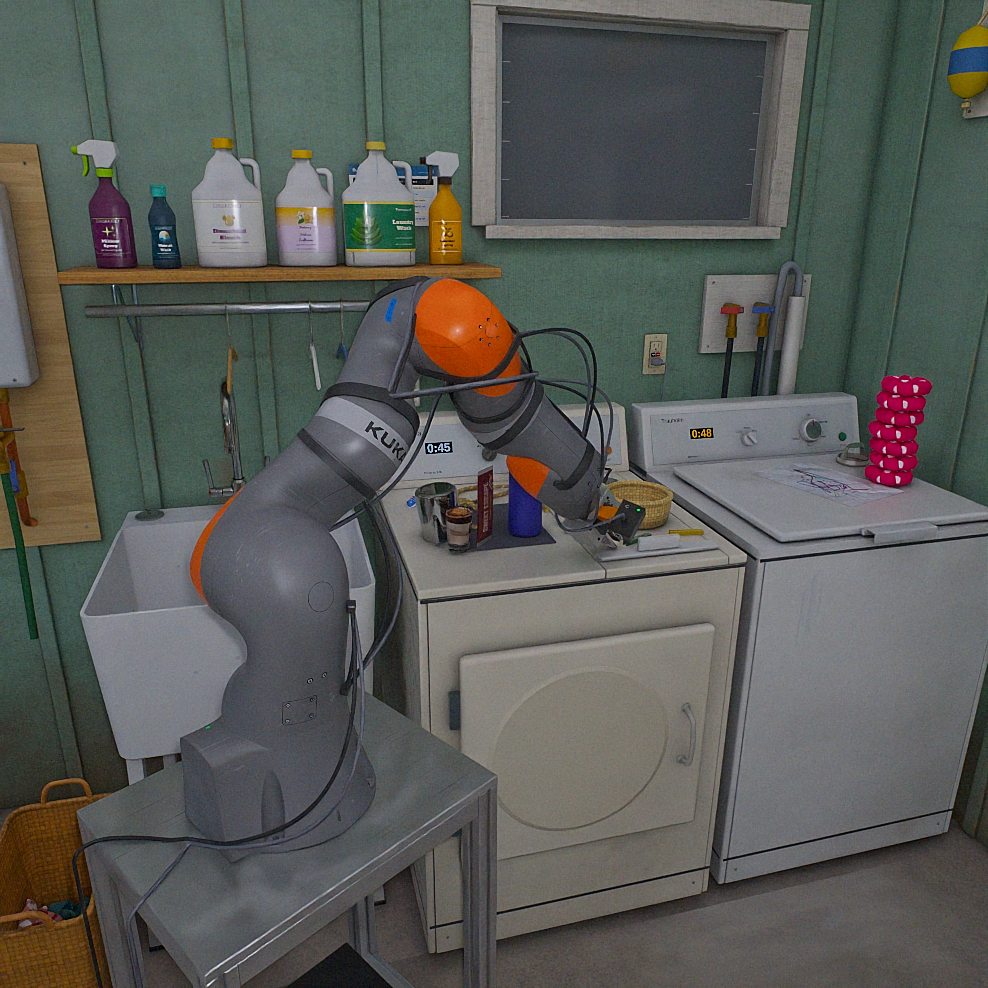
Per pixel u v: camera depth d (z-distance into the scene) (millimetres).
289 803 1068
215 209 1749
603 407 2172
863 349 2417
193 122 1827
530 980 1740
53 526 2012
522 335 1163
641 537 1628
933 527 1739
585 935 1851
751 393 2382
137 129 1802
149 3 1733
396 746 1288
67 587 2083
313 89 1869
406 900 1943
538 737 1612
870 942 1835
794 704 1828
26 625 2086
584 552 1649
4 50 1692
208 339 1982
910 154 2163
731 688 1820
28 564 2027
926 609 1843
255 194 1771
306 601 979
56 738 2204
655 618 1636
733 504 1864
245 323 1993
